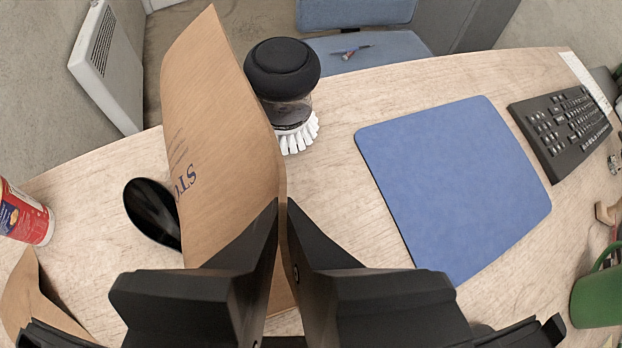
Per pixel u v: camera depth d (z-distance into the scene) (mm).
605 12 427
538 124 283
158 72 1300
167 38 1439
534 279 208
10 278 172
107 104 719
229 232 155
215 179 163
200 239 162
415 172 257
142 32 1434
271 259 99
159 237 210
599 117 312
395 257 223
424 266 215
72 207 228
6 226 144
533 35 881
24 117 365
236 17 1531
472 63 351
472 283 210
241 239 85
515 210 240
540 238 229
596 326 132
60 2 501
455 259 218
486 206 242
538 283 205
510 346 50
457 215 237
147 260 212
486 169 262
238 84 162
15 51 321
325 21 724
